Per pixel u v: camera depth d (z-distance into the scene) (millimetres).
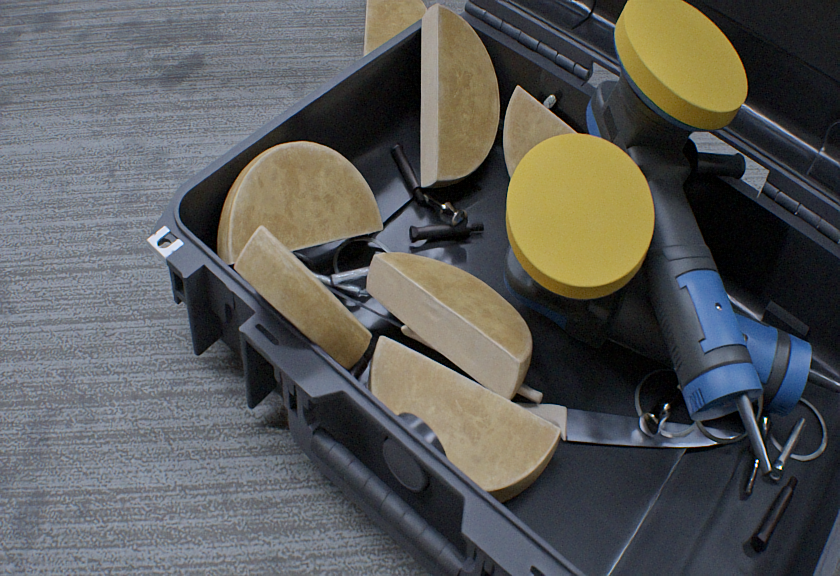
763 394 587
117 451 562
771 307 666
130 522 530
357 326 539
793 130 668
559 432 557
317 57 868
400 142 779
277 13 916
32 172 728
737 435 603
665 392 625
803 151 659
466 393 563
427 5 950
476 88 743
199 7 915
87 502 535
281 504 550
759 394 532
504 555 447
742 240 668
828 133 648
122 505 537
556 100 736
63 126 771
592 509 558
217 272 555
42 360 602
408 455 494
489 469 539
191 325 578
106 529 525
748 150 655
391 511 501
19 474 541
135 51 854
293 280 506
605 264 544
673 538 553
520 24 752
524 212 561
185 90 817
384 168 755
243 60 856
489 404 561
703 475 586
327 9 928
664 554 545
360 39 895
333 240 651
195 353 596
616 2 735
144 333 627
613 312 603
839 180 635
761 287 673
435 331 598
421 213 729
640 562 540
